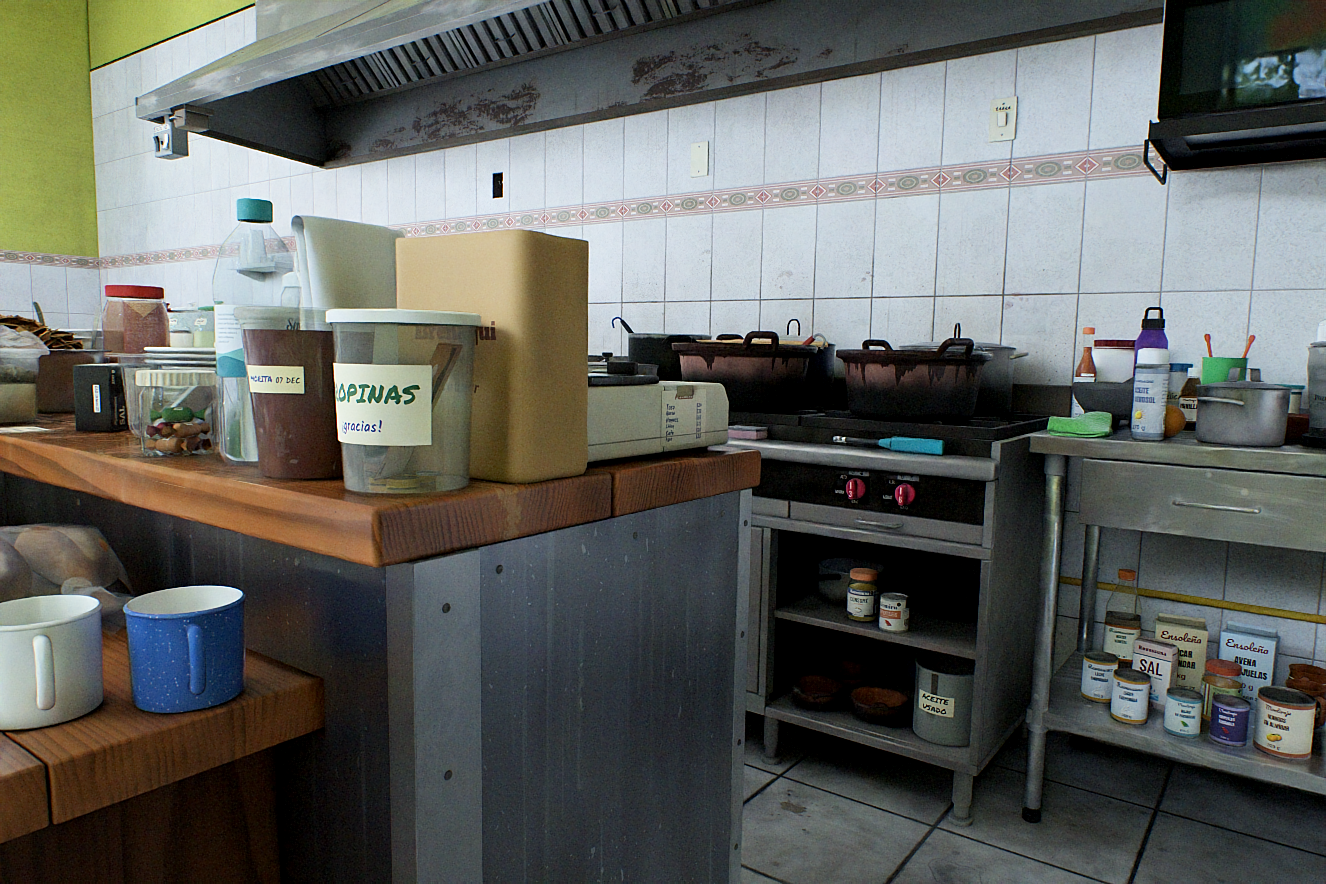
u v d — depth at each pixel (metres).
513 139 3.599
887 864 1.865
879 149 2.707
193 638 0.641
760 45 2.906
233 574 0.807
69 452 0.931
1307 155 2.090
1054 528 1.960
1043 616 1.986
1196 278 2.247
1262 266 2.164
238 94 3.959
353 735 0.715
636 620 0.889
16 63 5.454
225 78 3.207
